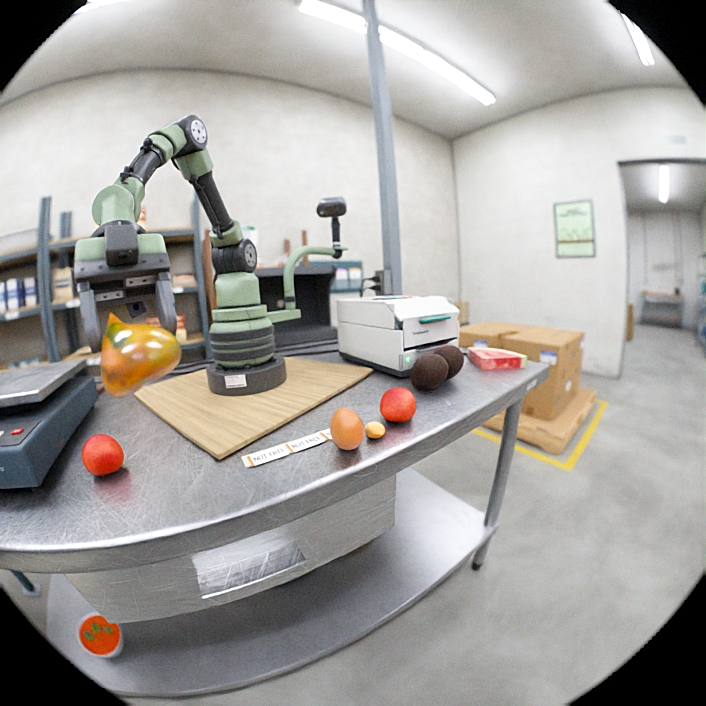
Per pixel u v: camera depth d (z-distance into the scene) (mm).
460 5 1110
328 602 535
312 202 2606
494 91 2233
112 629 289
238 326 518
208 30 1266
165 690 201
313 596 553
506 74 1890
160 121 1707
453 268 3880
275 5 1157
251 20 1277
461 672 404
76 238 1266
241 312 521
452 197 3707
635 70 953
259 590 238
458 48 1656
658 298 4752
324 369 675
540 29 1107
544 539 825
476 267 3708
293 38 1580
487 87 2186
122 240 200
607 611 396
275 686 392
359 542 357
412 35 1564
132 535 182
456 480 1310
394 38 1575
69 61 818
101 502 213
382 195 1124
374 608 512
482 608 614
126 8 642
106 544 163
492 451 1516
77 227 1535
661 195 3443
